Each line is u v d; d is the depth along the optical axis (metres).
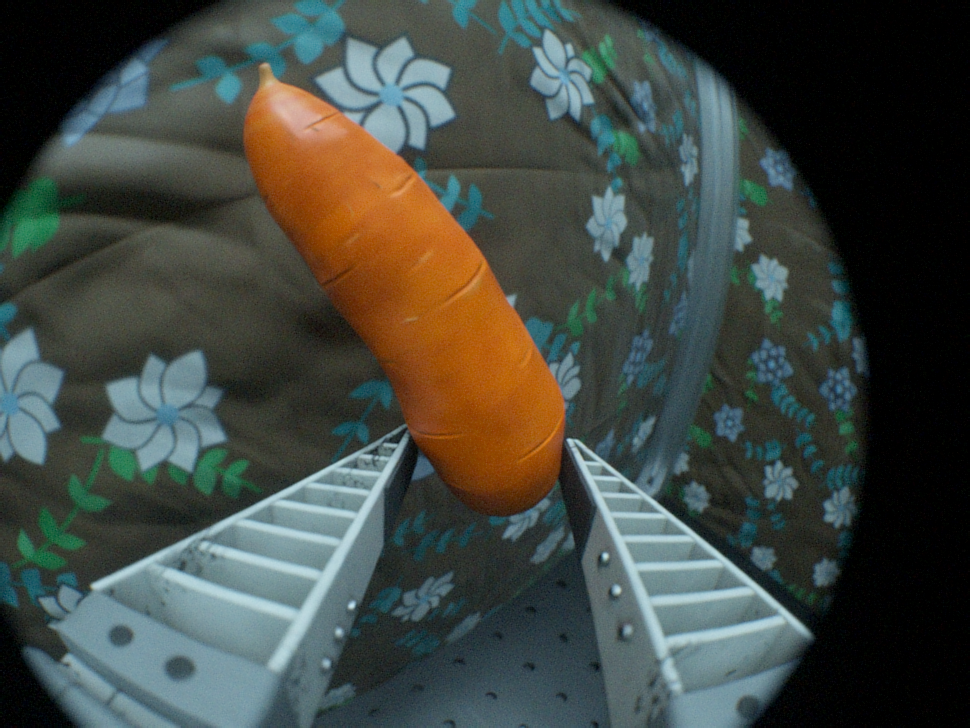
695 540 0.073
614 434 0.389
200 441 0.148
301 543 0.075
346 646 0.284
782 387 0.328
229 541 0.077
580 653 0.373
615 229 0.240
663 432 0.472
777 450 0.353
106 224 0.091
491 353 0.097
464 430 0.105
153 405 0.130
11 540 0.102
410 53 0.115
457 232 0.089
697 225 0.325
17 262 0.074
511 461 0.111
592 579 0.085
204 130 0.095
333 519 0.085
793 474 0.336
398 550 0.258
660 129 0.222
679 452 0.484
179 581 0.057
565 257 0.222
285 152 0.071
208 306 0.127
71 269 0.090
